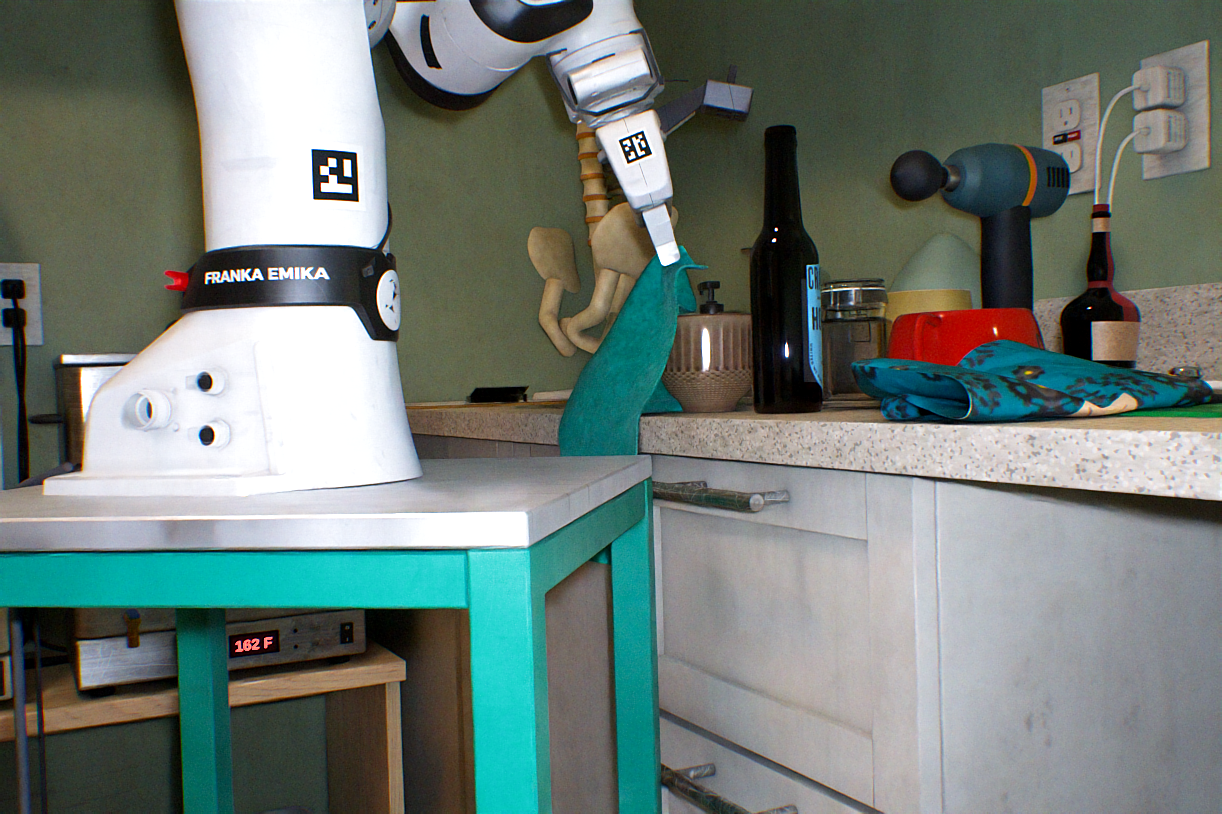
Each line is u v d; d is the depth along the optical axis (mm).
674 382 1041
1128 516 815
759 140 1700
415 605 540
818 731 827
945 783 743
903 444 704
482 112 1961
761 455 836
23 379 1598
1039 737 779
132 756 1725
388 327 728
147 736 1734
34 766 1667
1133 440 561
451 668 1509
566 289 1950
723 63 1775
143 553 564
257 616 1468
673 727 1008
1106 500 805
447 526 535
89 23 1692
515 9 946
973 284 1171
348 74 698
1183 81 1084
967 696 750
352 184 707
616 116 1069
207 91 693
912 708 739
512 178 1986
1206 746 854
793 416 879
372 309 713
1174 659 837
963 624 748
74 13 1683
